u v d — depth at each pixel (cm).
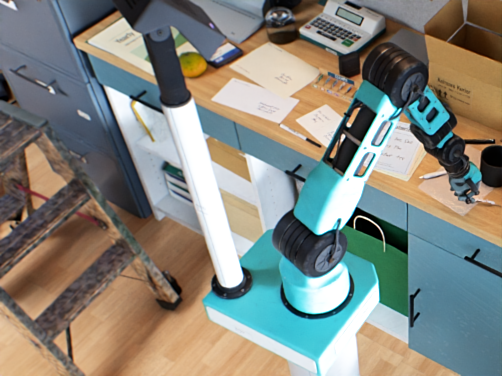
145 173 278.8
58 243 286.7
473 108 215.0
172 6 114.4
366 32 235.0
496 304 215.1
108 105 256.1
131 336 263.7
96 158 278.2
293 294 163.7
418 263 220.9
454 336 239.0
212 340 264.9
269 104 216.9
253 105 216.2
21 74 253.4
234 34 232.7
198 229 284.6
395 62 143.8
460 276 214.6
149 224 295.4
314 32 233.2
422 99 152.8
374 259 250.0
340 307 169.5
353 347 184.7
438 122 164.1
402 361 264.8
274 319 166.5
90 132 266.2
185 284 278.9
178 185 284.3
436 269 218.3
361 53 234.6
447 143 171.3
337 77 221.7
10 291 271.9
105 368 255.3
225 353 262.0
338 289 165.3
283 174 253.0
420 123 159.9
